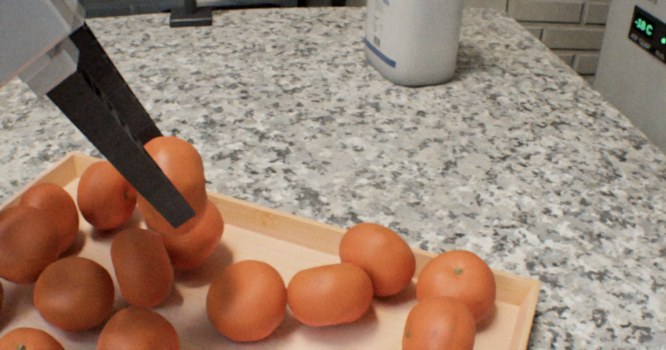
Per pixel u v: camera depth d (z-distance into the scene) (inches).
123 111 13.95
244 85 29.21
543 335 16.94
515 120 27.58
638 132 27.41
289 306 15.79
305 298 15.28
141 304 15.87
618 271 19.27
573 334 16.97
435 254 17.94
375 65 30.91
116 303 16.73
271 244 19.23
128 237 15.84
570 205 22.28
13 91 28.17
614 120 28.25
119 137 11.32
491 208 21.94
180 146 13.37
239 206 19.61
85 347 15.31
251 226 19.65
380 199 22.12
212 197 19.87
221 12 37.71
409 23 28.03
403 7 27.77
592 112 28.79
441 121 27.11
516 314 17.09
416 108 28.01
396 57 29.08
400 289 16.94
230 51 32.57
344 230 18.70
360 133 25.90
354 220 21.06
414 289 17.84
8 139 24.45
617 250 20.18
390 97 28.80
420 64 29.09
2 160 23.11
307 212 21.31
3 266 15.31
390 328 16.55
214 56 31.96
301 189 22.41
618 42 55.81
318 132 25.82
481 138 26.06
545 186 23.26
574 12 63.76
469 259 16.46
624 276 19.07
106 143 11.28
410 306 17.27
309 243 19.10
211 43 33.43
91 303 15.09
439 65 29.49
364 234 16.63
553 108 28.85
